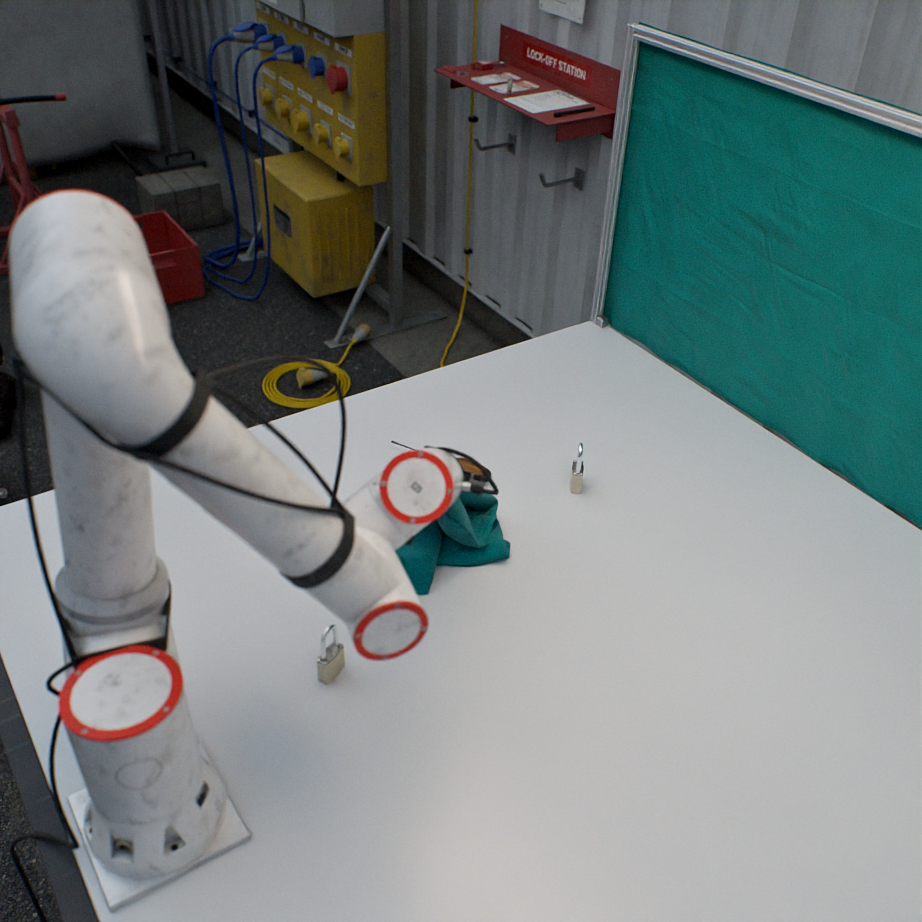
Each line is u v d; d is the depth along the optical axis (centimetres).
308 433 166.2
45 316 70.6
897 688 125.4
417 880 102.1
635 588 138.6
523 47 297.9
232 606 132.9
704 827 108.3
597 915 99.8
